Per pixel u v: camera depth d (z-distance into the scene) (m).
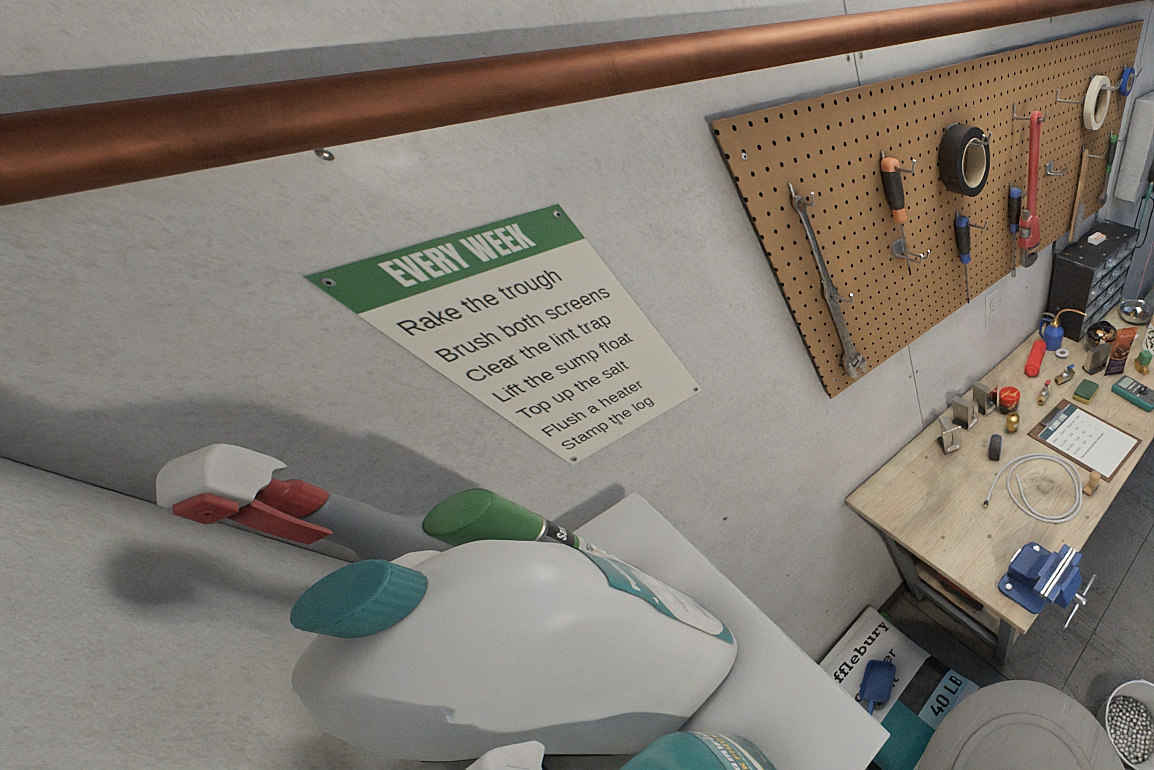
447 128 0.375
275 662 0.317
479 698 0.260
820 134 0.617
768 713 0.451
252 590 0.351
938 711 1.384
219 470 0.296
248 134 0.281
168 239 0.305
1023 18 0.769
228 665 0.293
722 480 0.804
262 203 0.326
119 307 0.303
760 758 0.407
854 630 1.572
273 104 0.283
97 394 0.312
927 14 0.619
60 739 0.212
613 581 0.321
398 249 0.385
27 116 0.236
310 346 0.374
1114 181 1.578
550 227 0.456
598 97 0.403
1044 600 0.985
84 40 0.258
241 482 0.302
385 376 0.416
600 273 0.508
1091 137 1.244
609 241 0.502
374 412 0.421
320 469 0.412
